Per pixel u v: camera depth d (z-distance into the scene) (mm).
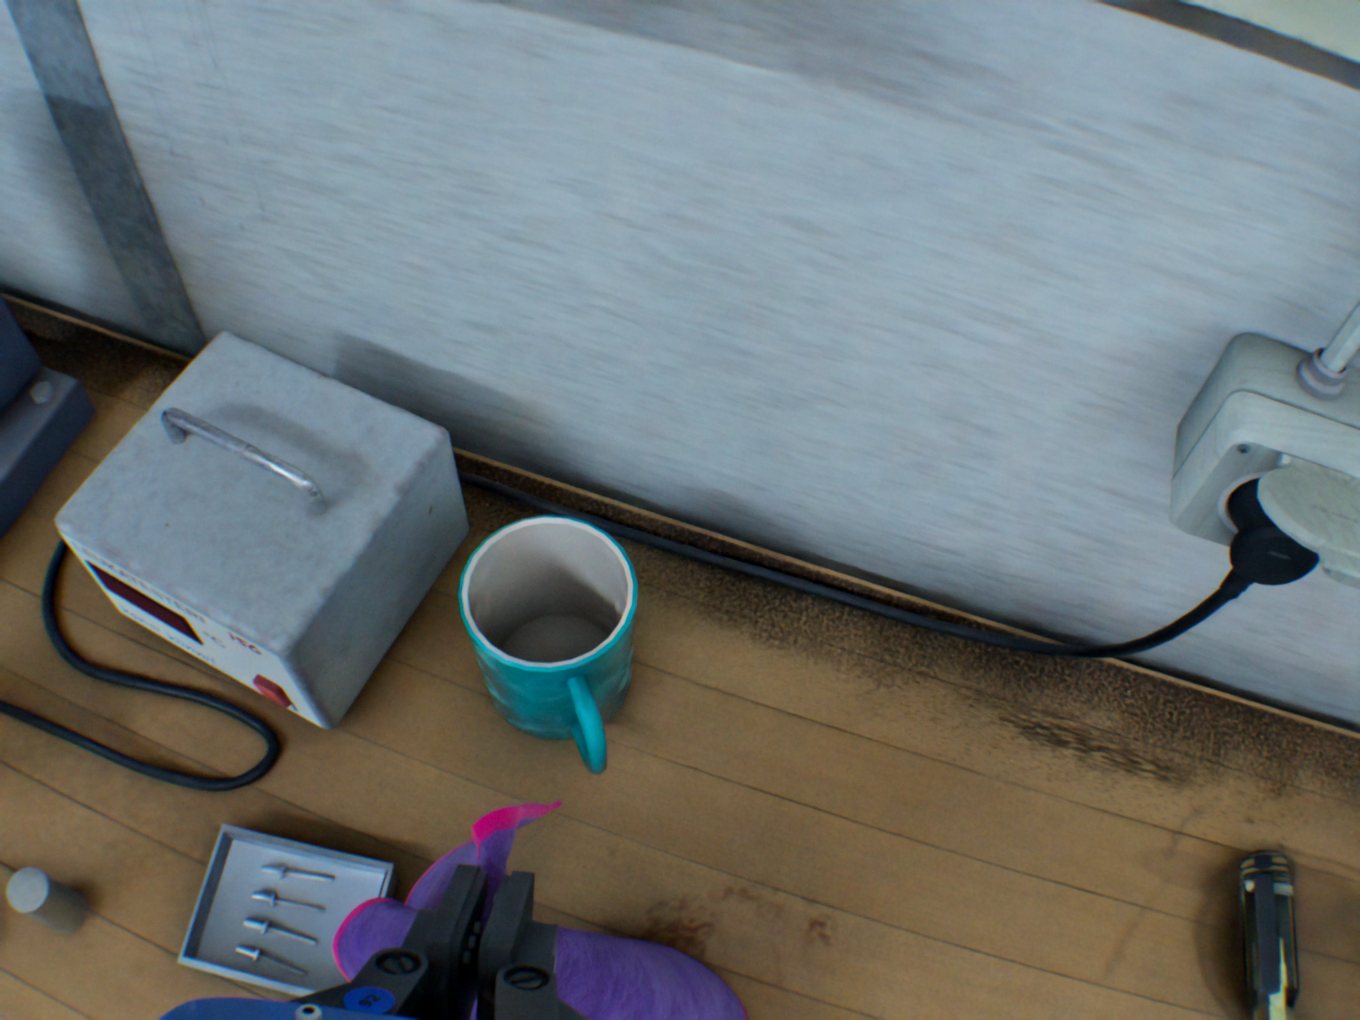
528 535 532
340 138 500
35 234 648
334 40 453
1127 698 609
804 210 455
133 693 548
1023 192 414
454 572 612
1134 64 357
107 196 585
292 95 486
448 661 582
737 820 549
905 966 514
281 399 540
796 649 607
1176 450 464
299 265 589
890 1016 500
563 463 664
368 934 309
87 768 521
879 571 651
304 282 600
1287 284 405
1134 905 541
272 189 544
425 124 478
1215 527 437
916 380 515
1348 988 520
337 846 518
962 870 545
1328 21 276
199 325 671
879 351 507
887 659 609
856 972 511
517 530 524
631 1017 326
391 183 515
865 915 527
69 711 537
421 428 538
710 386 564
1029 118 387
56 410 606
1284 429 396
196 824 514
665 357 557
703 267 499
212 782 521
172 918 486
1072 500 547
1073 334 462
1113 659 622
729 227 475
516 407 633
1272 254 397
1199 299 426
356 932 318
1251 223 390
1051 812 567
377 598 534
